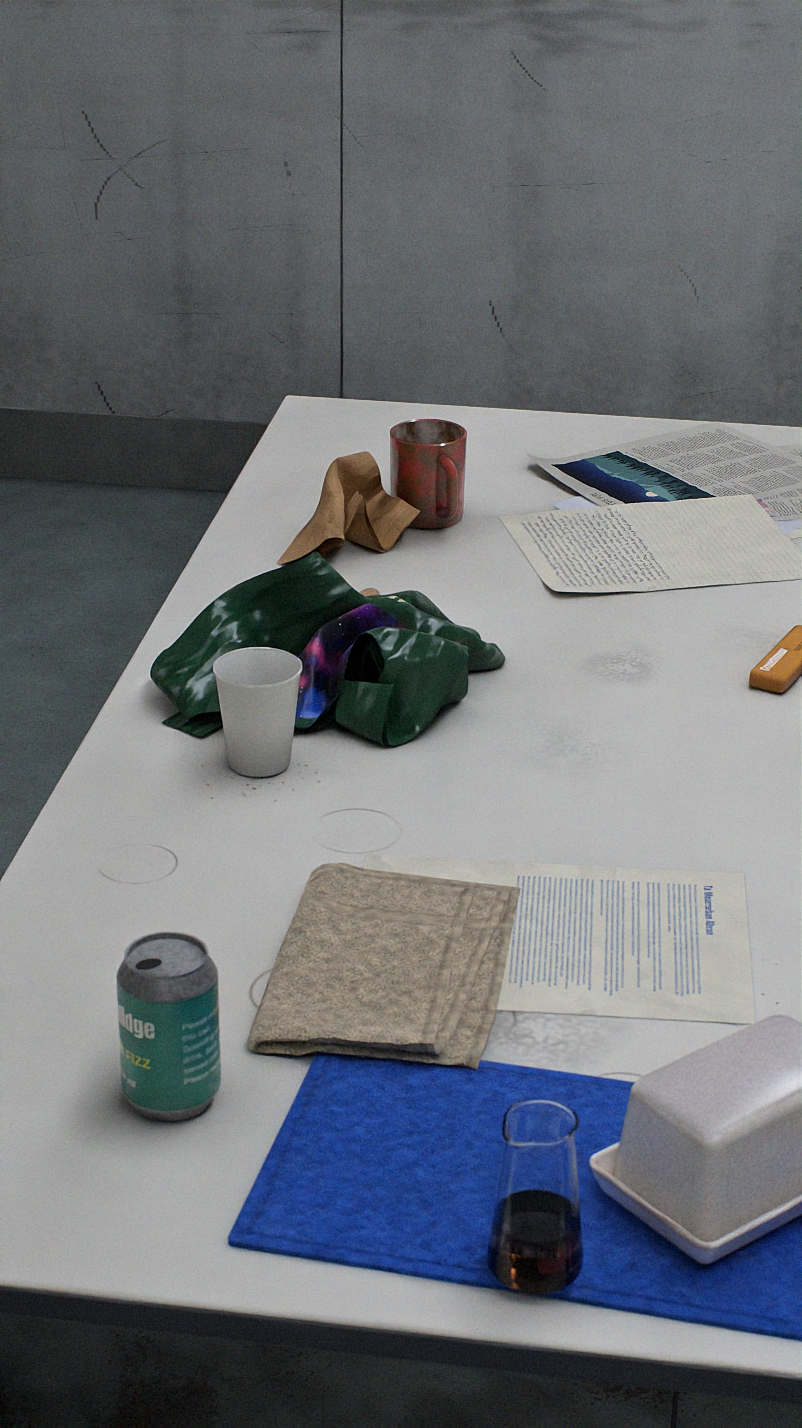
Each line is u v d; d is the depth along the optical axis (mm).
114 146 4372
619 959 1821
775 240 4264
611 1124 1633
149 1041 1602
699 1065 1534
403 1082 1674
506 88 4219
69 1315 1494
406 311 4424
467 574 2453
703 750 2121
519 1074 1683
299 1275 1501
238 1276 1499
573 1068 1698
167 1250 1520
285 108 4294
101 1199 1564
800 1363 1435
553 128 4237
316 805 2027
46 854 1951
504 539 2533
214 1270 1504
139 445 4617
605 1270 1501
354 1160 1596
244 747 2052
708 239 4281
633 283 4337
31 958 1815
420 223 4348
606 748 2122
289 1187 1571
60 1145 1614
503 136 4257
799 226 4247
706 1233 1495
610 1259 1511
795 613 2377
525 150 4261
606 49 4164
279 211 4378
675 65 4158
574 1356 1447
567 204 4292
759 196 4234
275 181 4355
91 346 4548
